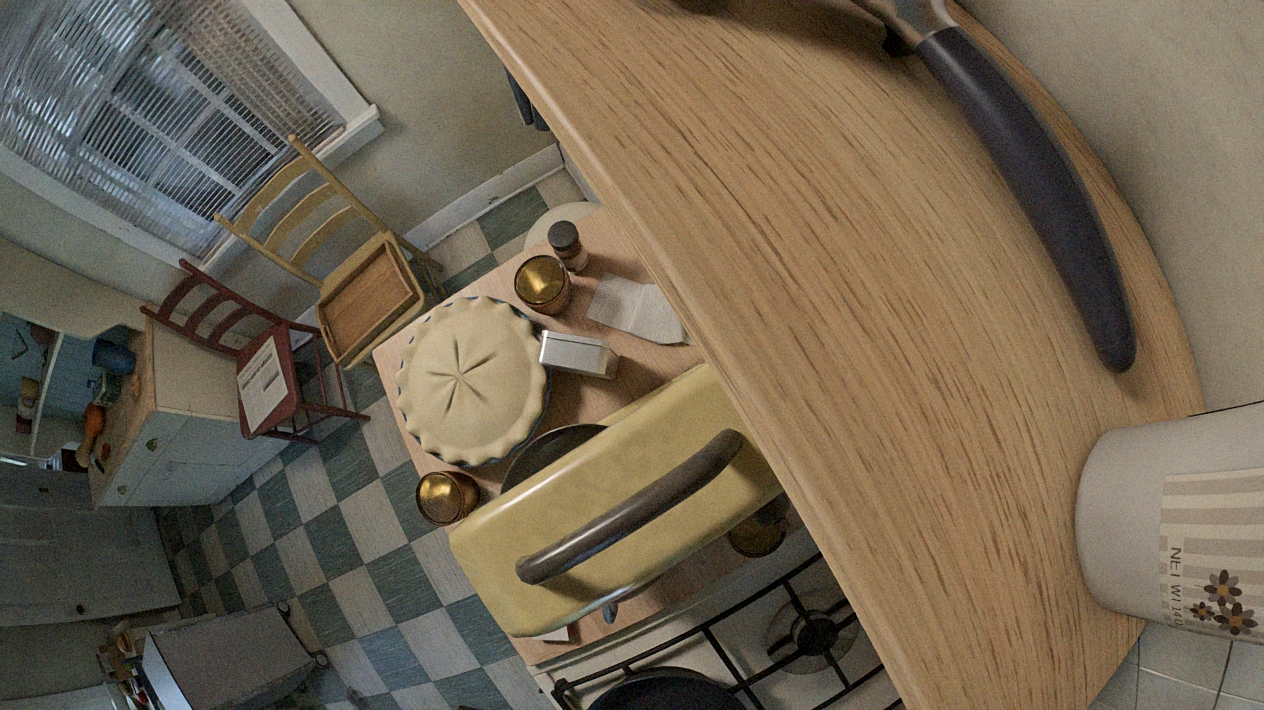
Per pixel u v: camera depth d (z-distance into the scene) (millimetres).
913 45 99
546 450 489
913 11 90
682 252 102
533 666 538
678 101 114
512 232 1717
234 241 952
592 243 675
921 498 83
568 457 295
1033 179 82
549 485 285
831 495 86
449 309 609
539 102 129
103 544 912
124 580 949
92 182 384
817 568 558
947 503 82
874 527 83
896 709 467
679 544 268
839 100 111
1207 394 68
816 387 92
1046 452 81
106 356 625
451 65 1037
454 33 940
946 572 77
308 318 1580
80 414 709
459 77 1094
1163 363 79
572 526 276
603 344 509
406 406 574
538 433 610
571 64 121
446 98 1139
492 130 1381
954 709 65
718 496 274
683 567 550
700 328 100
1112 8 51
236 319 1082
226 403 1116
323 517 1479
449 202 1587
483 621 1350
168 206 730
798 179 105
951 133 107
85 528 806
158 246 733
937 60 93
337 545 1446
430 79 1038
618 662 544
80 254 465
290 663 1095
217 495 1442
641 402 577
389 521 1464
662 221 104
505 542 275
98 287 580
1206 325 65
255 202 849
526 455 448
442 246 1732
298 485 1521
